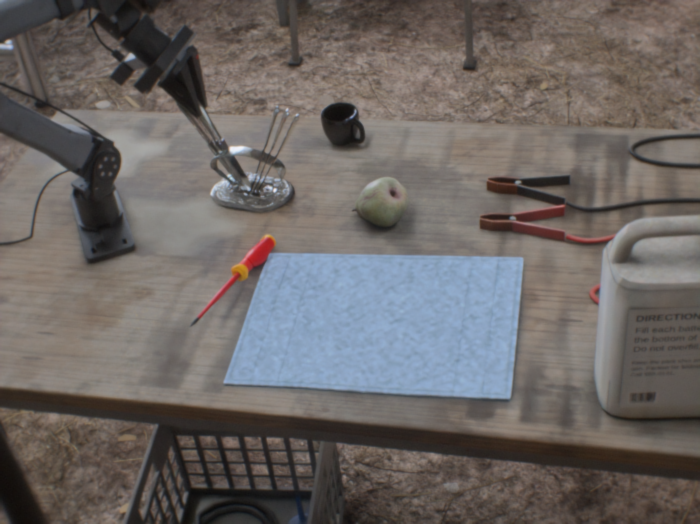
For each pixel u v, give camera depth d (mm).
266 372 1334
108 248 1558
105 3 1428
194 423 1387
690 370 1159
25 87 3594
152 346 1399
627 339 1132
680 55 3336
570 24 3567
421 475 2139
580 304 1382
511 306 1385
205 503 2122
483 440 1232
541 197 1559
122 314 1456
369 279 1456
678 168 1595
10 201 1701
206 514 2100
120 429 2318
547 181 1586
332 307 1418
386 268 1471
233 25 3807
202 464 2077
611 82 3250
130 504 1801
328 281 1461
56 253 1580
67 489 2200
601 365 1206
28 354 1411
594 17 3589
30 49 3361
